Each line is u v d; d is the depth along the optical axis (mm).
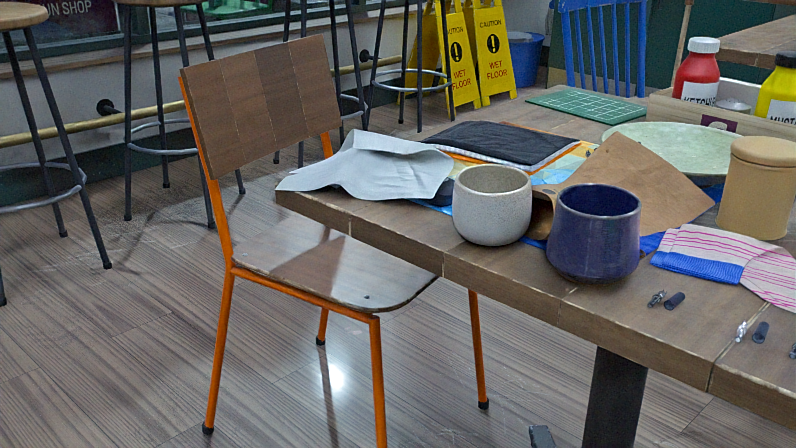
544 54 4771
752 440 1620
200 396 1723
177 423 1638
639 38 2407
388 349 1903
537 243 789
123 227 2534
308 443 1585
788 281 715
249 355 1871
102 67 2790
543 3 4683
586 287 708
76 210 2655
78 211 2647
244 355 1870
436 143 1042
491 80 3951
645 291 703
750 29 1935
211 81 1321
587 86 3963
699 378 615
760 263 748
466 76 3809
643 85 2438
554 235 713
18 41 3134
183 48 2342
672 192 857
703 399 1742
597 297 691
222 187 2870
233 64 1373
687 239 784
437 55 3960
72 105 2754
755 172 782
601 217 671
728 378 598
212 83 1323
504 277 726
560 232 703
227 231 1386
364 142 937
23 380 1771
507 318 2045
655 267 747
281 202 943
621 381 1058
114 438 1593
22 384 1757
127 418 1651
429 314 2058
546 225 829
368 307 1236
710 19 3422
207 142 1305
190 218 2608
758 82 3388
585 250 687
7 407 1682
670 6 3532
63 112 2738
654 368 642
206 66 1311
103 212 2643
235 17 3886
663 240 795
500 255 765
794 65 947
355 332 1971
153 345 1905
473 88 3857
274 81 1465
